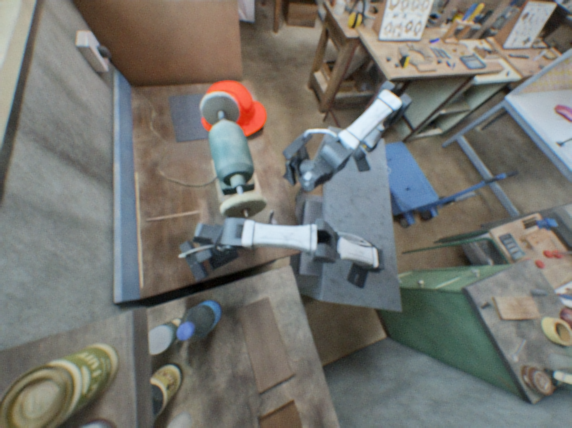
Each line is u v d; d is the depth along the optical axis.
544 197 2.358
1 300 0.295
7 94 0.347
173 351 0.582
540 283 0.889
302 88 2.446
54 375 0.205
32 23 0.469
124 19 0.716
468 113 2.156
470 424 0.693
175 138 0.842
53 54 0.512
